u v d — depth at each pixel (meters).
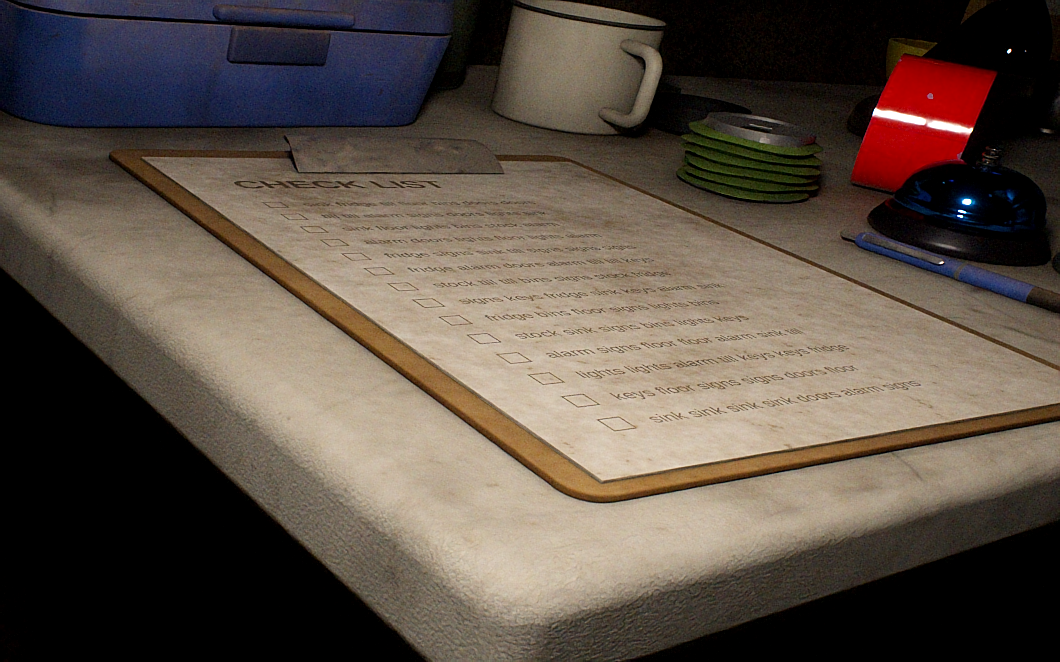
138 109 0.577
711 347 0.411
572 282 0.454
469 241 0.483
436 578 0.277
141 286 0.395
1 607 1.164
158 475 1.285
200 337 0.365
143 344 0.380
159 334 0.374
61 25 0.535
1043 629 1.269
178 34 0.567
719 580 0.298
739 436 0.345
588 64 0.723
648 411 0.352
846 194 0.703
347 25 0.613
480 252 0.471
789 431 0.354
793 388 0.387
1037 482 0.380
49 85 0.550
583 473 0.311
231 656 0.803
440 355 0.367
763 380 0.390
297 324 0.382
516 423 0.332
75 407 1.262
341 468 0.307
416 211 0.511
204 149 0.567
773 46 2.039
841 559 0.329
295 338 0.371
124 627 1.209
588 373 0.372
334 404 0.332
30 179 0.481
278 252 0.433
